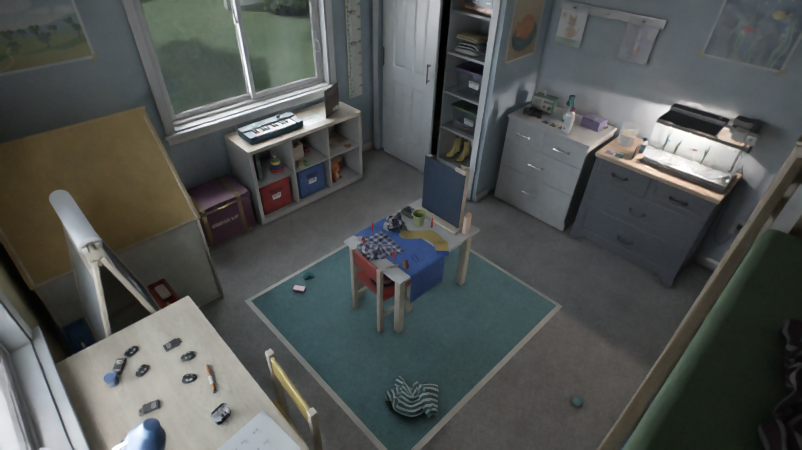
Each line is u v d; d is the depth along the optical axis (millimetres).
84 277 2002
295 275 3220
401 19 3733
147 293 2380
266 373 2597
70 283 2292
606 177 3174
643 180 2991
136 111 2513
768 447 864
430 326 2880
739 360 1047
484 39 3632
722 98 2859
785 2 2464
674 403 960
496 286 3169
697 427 917
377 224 2889
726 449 883
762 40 2599
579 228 3516
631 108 3289
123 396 1688
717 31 2733
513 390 2539
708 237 3274
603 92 3388
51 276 2215
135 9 2701
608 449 656
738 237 1568
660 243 3088
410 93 4021
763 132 2778
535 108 3623
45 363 1712
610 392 2539
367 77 4240
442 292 3115
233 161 3546
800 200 2645
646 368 2667
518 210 3898
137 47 2789
